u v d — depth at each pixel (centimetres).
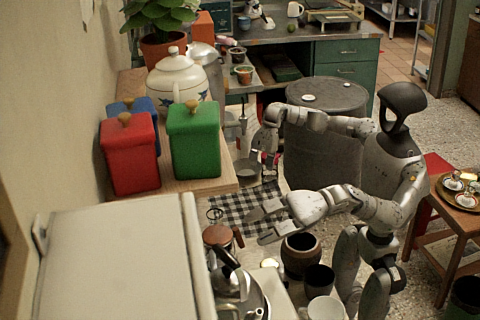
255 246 140.0
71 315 31.3
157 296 33.0
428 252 233.8
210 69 133.1
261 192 160.7
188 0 98.8
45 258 35.8
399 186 121.6
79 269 34.9
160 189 73.4
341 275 175.6
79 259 35.8
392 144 131.0
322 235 270.4
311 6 337.3
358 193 105.6
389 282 149.0
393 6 528.4
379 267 155.3
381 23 616.0
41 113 41.3
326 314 118.3
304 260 121.6
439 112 398.0
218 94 138.5
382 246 152.3
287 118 150.3
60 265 35.2
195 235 38.2
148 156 69.0
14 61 33.8
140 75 111.1
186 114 71.4
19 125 34.3
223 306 49.6
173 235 38.2
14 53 33.8
